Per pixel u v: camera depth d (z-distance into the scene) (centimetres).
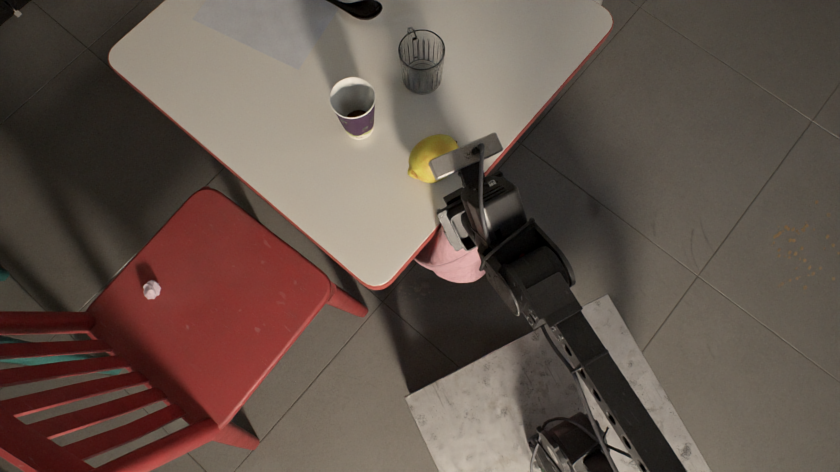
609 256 174.0
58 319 116.5
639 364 109.5
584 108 187.5
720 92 188.7
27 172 183.0
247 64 108.8
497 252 67.4
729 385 163.5
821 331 167.4
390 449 159.6
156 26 111.2
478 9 111.6
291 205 101.0
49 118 188.1
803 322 168.1
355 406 162.8
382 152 103.6
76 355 148.7
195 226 132.6
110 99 189.8
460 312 169.8
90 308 127.6
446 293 171.3
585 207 178.3
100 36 196.5
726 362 165.2
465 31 110.3
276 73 108.2
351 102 102.2
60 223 178.3
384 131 104.8
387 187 101.8
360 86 98.0
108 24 197.6
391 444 159.9
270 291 128.3
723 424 160.7
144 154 184.3
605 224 176.7
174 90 107.4
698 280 171.8
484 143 71.5
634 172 181.3
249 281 129.0
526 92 106.7
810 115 186.1
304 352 167.0
